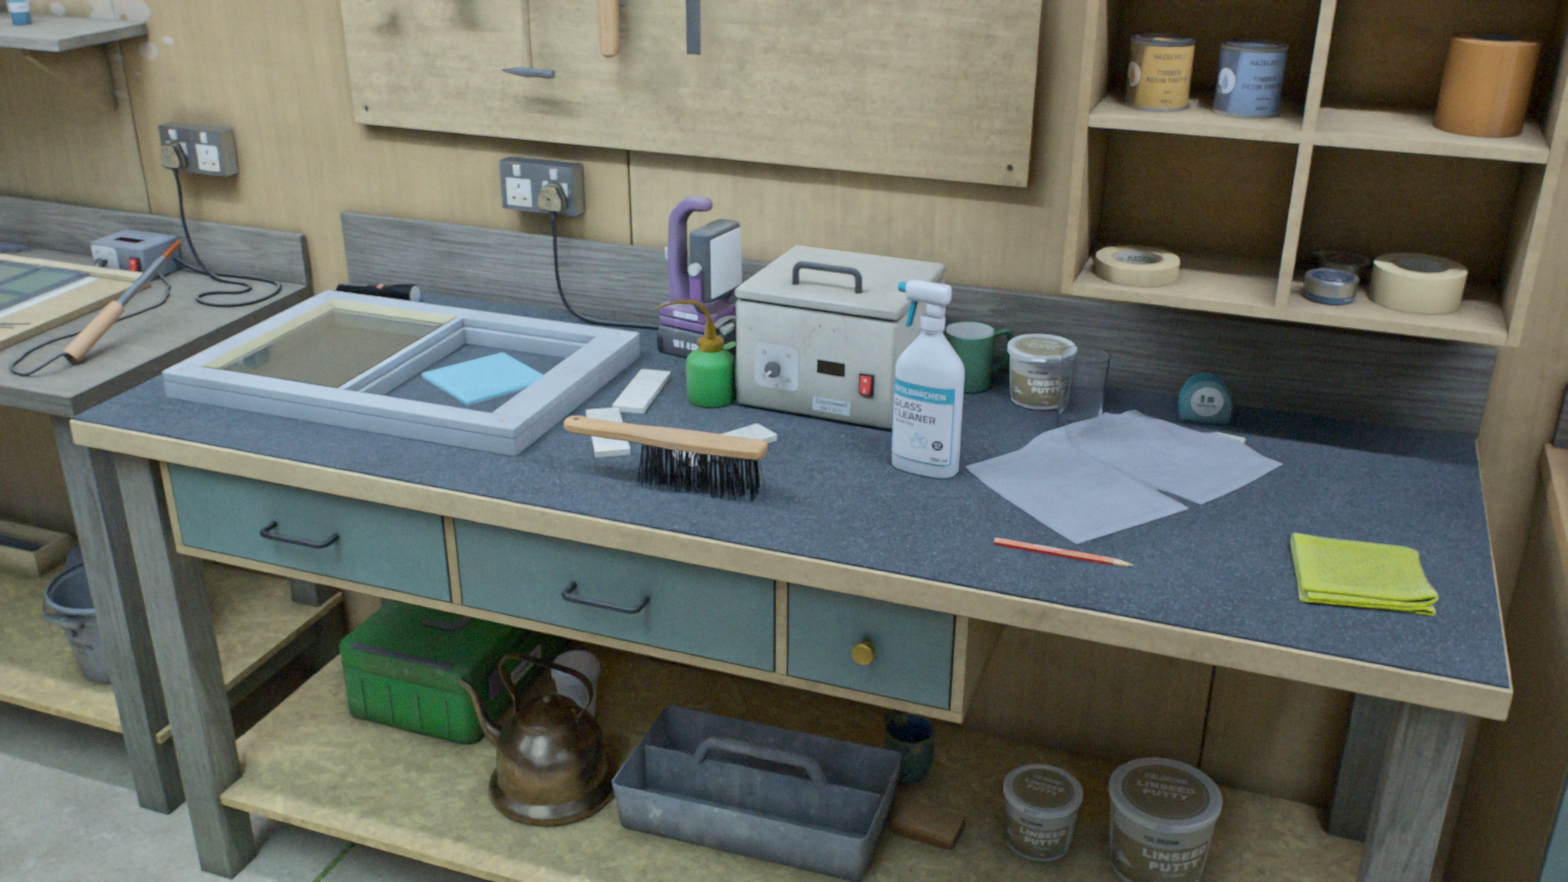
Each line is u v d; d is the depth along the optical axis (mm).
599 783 2480
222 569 3211
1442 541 1855
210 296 2759
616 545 1911
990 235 2314
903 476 2019
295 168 2746
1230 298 1996
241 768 2570
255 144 2757
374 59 2562
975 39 2176
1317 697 2431
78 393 2330
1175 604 1710
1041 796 2337
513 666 2720
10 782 2814
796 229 2429
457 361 2406
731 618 1917
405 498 2010
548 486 1985
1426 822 1698
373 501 2036
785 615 1886
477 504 1968
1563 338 2073
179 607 2335
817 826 2429
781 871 2335
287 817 2458
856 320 2101
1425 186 2047
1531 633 2047
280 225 2813
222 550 2211
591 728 2470
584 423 1976
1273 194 2124
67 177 2959
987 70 2188
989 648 1972
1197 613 1692
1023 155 2220
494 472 2024
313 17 2600
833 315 2114
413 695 2622
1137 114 1950
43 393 2331
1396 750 1675
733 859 2360
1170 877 2267
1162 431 2139
